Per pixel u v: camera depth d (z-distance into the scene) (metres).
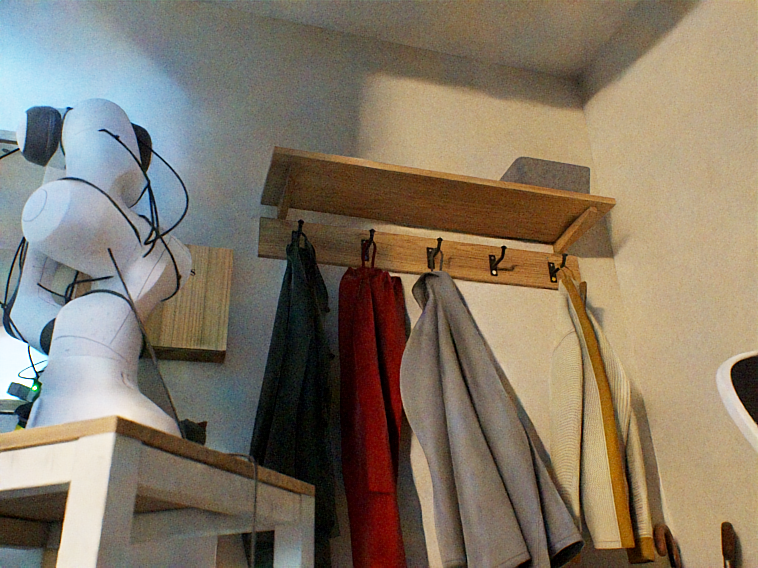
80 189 0.938
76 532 0.589
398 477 1.741
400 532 1.538
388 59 2.373
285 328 1.660
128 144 1.097
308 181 1.878
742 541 1.671
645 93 2.206
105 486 0.598
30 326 1.352
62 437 0.637
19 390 1.407
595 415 1.814
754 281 1.712
